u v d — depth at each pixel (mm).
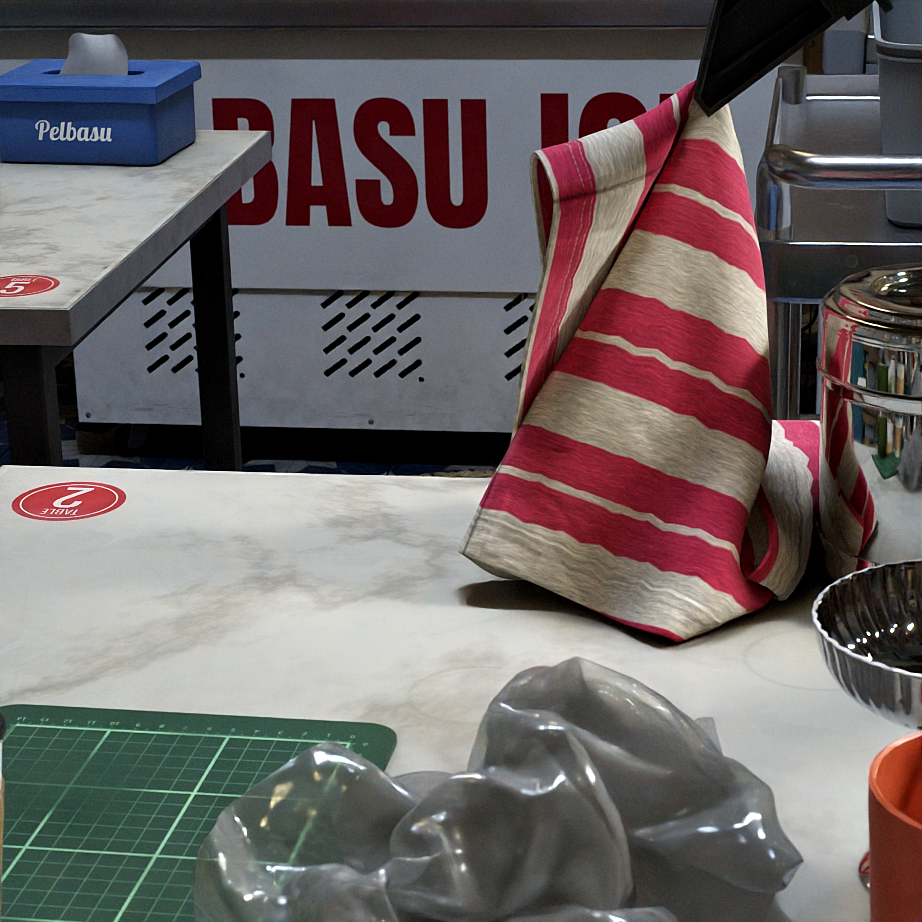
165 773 936
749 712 981
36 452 1677
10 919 833
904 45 1574
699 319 1076
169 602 1109
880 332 1029
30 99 2019
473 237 3341
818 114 2010
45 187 1956
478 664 1034
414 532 1187
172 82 2032
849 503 1066
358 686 1015
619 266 1077
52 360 1677
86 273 1688
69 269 1700
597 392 1079
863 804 903
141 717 986
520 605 1095
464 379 3423
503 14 3187
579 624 1072
